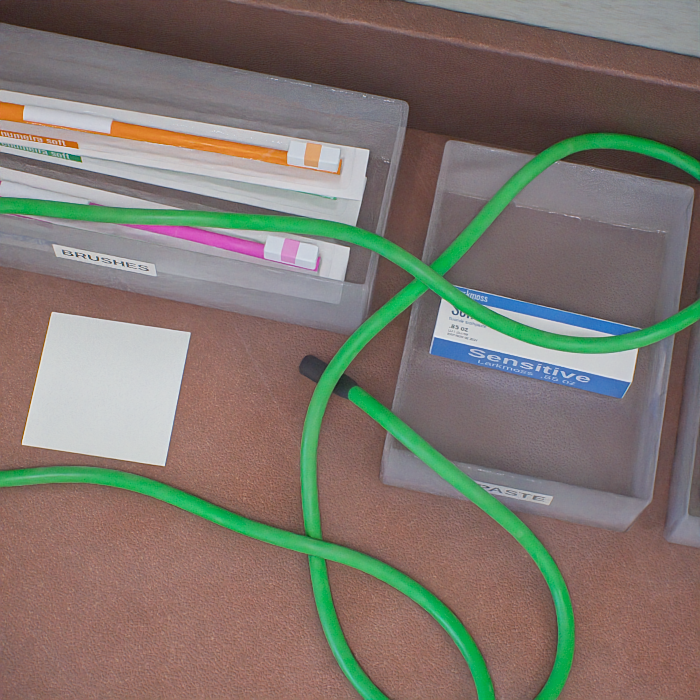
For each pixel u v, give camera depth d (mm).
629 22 743
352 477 771
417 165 830
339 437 778
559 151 771
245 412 780
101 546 755
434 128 830
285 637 743
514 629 748
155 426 776
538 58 752
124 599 747
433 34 754
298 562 756
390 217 819
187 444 774
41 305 796
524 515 767
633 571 760
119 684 733
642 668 744
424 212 821
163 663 737
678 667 745
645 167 824
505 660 743
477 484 722
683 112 769
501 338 768
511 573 757
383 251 739
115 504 762
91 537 756
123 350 789
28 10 801
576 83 764
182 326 795
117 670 735
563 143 774
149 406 779
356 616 748
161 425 776
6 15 810
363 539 761
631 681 742
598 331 771
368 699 728
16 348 788
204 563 754
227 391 784
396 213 820
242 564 754
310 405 749
